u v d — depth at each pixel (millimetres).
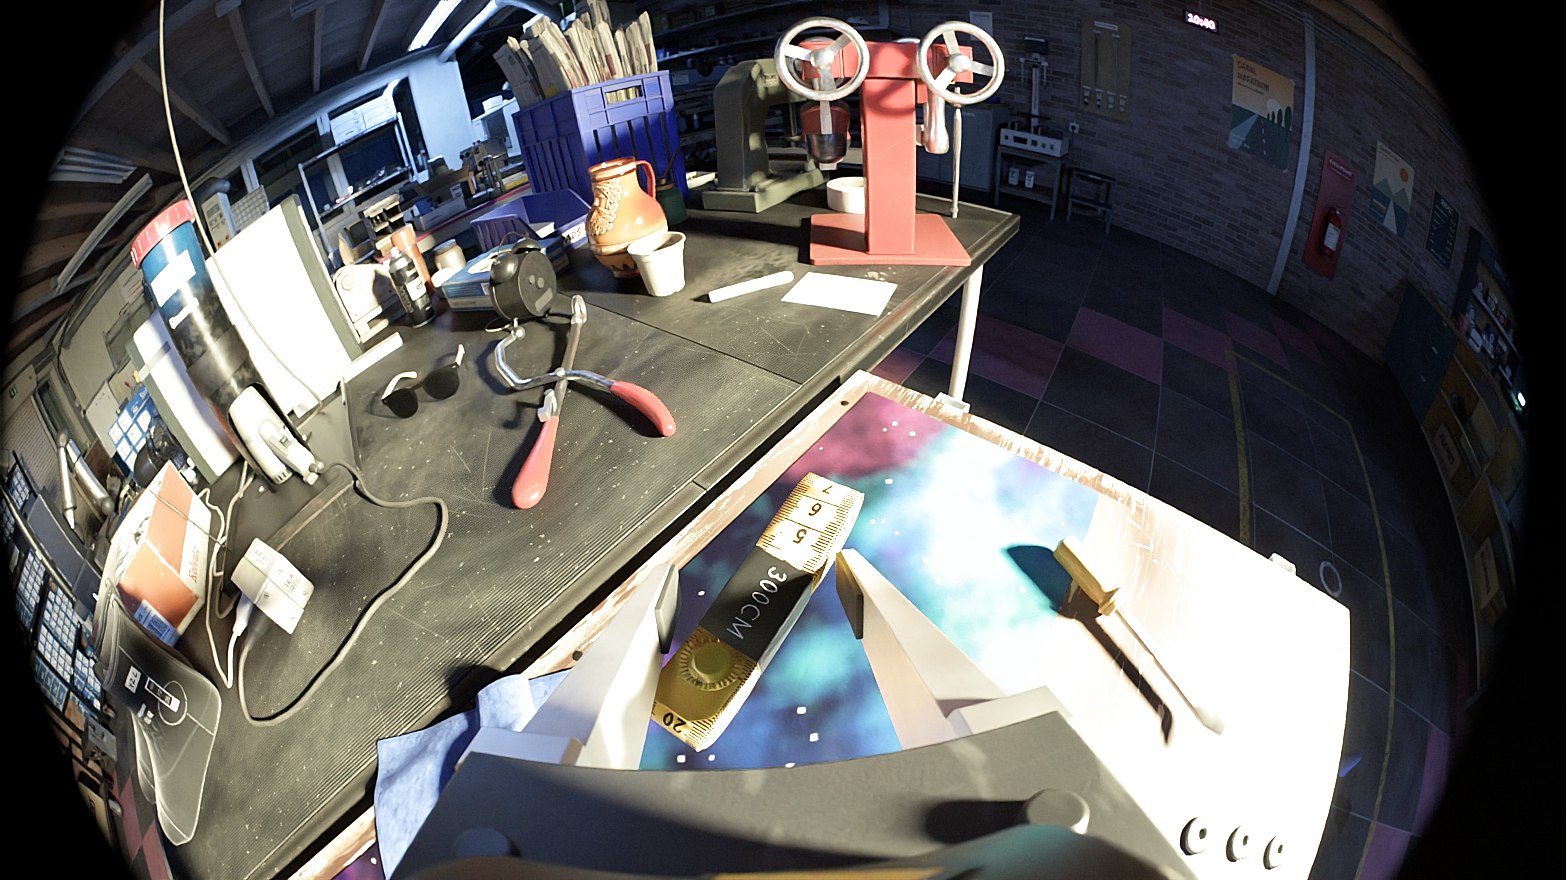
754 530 385
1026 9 2403
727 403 525
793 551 144
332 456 532
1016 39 2672
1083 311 2089
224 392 368
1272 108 1406
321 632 334
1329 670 166
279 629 331
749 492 416
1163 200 2711
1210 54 1553
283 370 662
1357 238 1299
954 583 327
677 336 646
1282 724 164
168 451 467
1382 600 588
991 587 320
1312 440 1223
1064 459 399
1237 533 1050
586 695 74
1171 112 2174
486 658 325
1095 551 324
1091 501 359
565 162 1028
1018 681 265
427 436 556
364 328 886
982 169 3317
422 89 3680
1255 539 1012
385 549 415
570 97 844
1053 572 318
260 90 1479
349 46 2220
